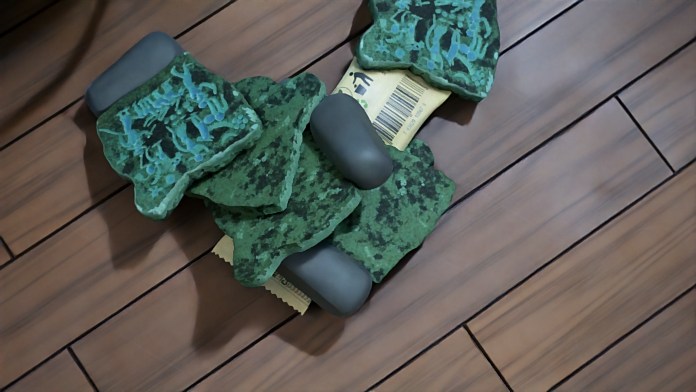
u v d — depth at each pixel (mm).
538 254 766
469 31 766
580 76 791
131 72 743
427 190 740
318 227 674
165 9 789
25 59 779
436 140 778
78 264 754
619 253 769
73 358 743
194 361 745
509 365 752
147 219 761
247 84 741
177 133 721
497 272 763
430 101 757
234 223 707
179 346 747
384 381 748
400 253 730
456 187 773
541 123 783
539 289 762
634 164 780
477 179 775
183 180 709
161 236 760
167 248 758
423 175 741
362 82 750
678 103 790
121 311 752
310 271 699
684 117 788
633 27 798
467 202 771
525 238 768
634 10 801
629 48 795
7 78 776
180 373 744
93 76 778
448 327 755
